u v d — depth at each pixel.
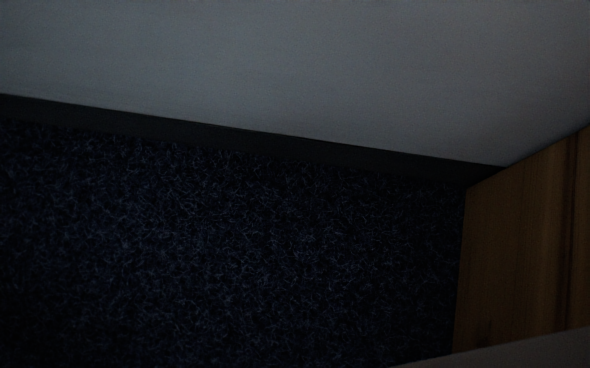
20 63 1.061
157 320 1.223
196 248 1.240
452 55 0.933
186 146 1.255
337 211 1.269
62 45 1.004
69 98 1.148
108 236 1.228
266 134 1.189
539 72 0.950
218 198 1.252
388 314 1.261
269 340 1.238
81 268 1.219
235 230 1.250
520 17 0.848
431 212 1.285
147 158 1.247
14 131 1.230
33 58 1.044
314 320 1.248
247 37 0.942
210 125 1.180
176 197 1.245
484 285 1.206
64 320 1.209
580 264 1.019
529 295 1.104
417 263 1.274
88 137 1.240
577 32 0.863
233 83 1.054
